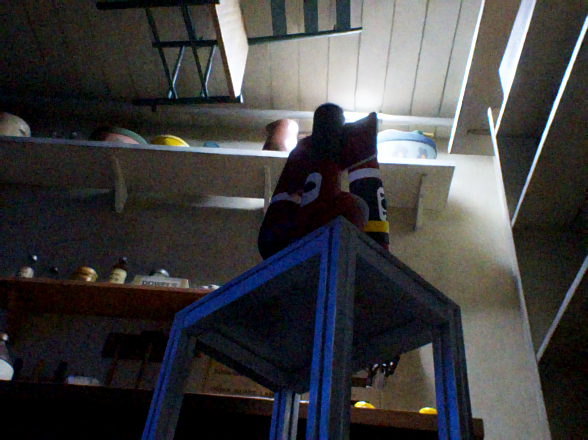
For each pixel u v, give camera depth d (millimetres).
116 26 2923
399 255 2699
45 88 3222
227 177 2821
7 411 1591
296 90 3078
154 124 3315
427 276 2622
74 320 2499
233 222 2840
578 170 1457
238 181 2833
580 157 1429
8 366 1836
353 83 3019
